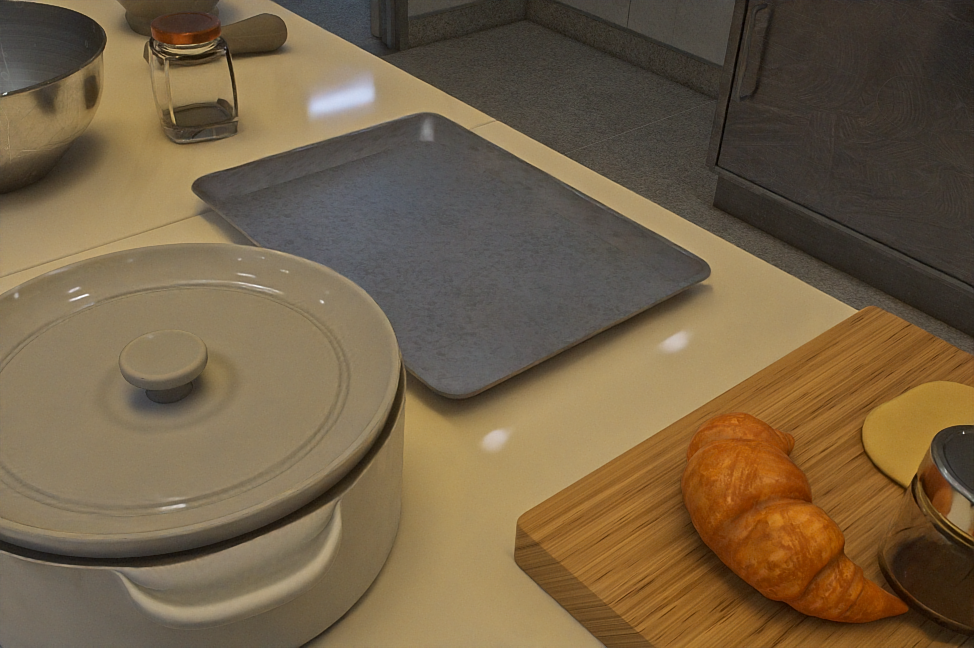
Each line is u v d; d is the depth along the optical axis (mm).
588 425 643
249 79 1077
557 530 528
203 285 584
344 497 454
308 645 500
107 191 866
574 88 3286
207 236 813
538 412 651
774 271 802
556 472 607
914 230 2208
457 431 633
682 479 519
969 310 2208
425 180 903
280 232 820
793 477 494
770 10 2293
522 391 668
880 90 2155
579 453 621
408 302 746
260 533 435
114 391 508
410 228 833
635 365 696
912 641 480
